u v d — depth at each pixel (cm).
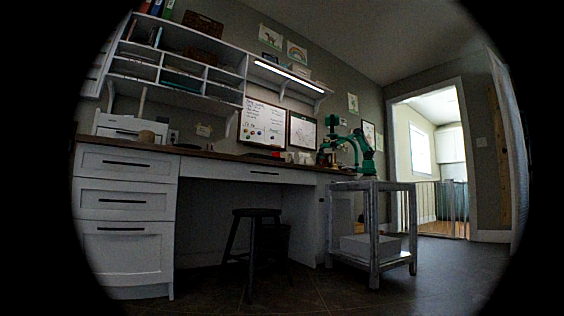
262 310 87.8
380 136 318.1
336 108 256.4
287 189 183.7
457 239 232.7
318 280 124.9
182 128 143.9
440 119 467.4
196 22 131.5
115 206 79.0
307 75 198.2
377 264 109.0
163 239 89.2
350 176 180.1
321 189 156.1
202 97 129.6
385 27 211.9
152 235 87.1
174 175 95.3
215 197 152.9
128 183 82.7
